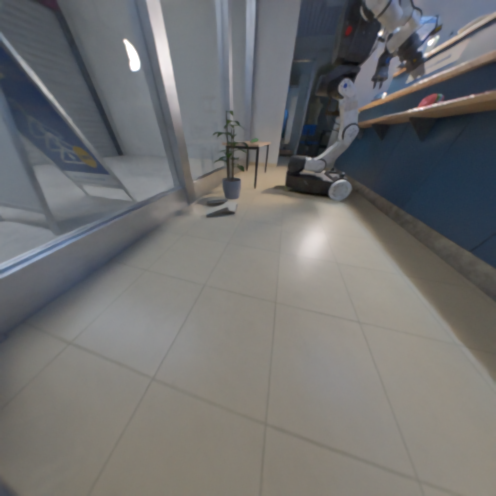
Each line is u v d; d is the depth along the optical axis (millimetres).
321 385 345
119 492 227
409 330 454
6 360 354
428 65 1008
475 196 656
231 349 401
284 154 5173
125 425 284
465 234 670
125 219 696
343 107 1174
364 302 532
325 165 1439
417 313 502
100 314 461
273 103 2338
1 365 346
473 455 266
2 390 312
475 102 566
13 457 246
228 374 357
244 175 2189
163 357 379
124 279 577
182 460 255
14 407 293
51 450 255
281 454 264
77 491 226
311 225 998
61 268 497
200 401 317
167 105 798
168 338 416
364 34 895
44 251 464
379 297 551
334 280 613
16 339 392
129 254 697
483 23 712
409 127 1094
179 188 1064
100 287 542
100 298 506
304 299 536
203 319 465
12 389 314
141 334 420
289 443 275
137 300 507
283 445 273
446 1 1468
